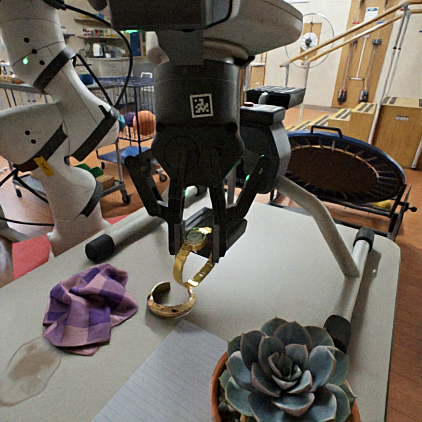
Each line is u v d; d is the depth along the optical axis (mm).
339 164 1657
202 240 282
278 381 223
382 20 5032
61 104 615
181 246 286
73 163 3150
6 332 409
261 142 447
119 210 2269
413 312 1436
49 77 581
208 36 217
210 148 258
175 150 260
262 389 214
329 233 471
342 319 395
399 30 2777
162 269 531
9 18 544
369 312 452
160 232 636
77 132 621
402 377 1150
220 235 285
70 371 362
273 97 509
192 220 463
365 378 361
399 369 1178
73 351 384
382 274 530
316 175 1894
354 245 584
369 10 5068
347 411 209
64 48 605
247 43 225
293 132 1555
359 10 5091
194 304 445
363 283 508
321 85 5915
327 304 465
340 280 514
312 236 633
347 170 1682
